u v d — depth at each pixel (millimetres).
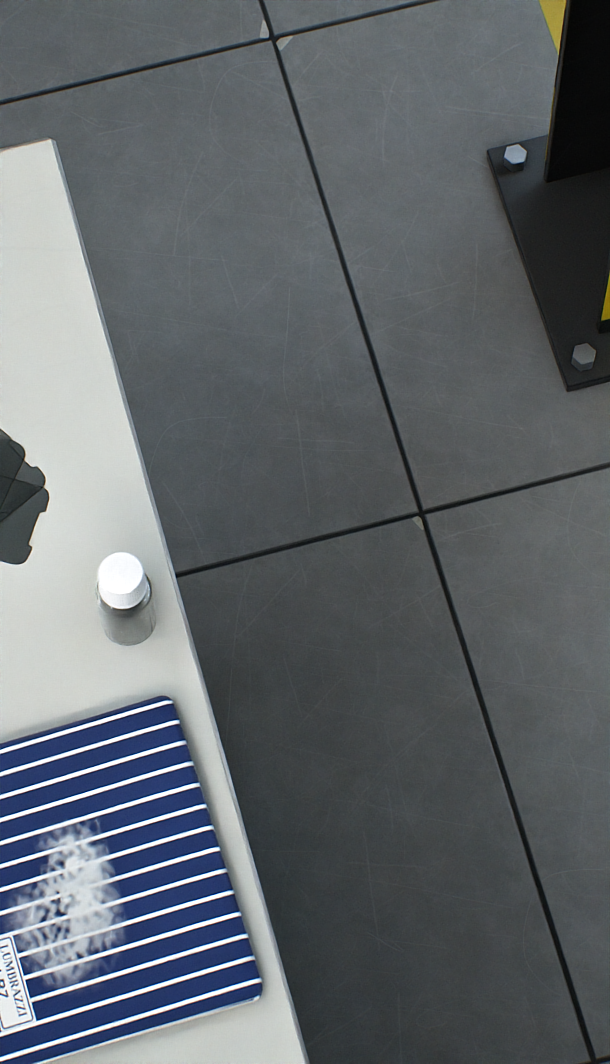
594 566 3135
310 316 3253
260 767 3052
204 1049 2029
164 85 3369
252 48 3387
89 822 2078
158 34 3395
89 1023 2023
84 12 3408
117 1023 2023
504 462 3183
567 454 3185
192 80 3371
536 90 3361
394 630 3109
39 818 2080
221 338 3244
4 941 2044
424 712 3074
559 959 2973
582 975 2964
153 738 2101
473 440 3193
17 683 2134
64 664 2139
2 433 2210
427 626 3110
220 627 3113
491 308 3255
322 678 3089
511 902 2994
